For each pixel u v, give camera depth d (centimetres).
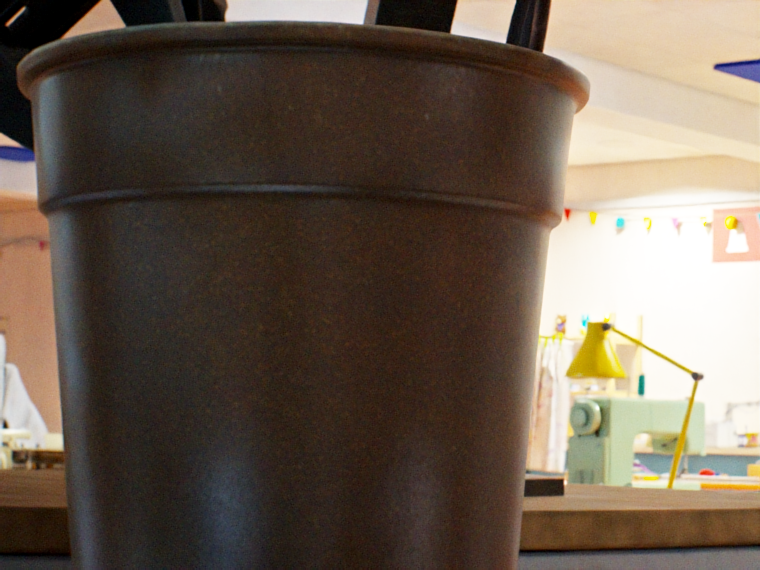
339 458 48.5
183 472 48.3
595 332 436.2
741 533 87.6
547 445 754.9
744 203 1357.5
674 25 943.9
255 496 48.1
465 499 50.6
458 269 50.4
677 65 1046.1
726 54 1013.4
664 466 1097.1
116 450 49.2
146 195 48.8
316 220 48.5
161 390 48.6
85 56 49.3
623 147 1348.1
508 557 52.8
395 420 49.2
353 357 48.7
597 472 445.2
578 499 95.7
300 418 48.3
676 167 1392.7
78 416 50.5
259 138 48.1
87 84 49.6
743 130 1147.4
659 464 1099.1
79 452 50.5
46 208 52.1
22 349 1793.6
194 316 48.4
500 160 51.1
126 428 49.0
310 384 48.3
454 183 50.0
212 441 48.2
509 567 53.0
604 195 1425.8
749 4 894.7
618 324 1406.9
